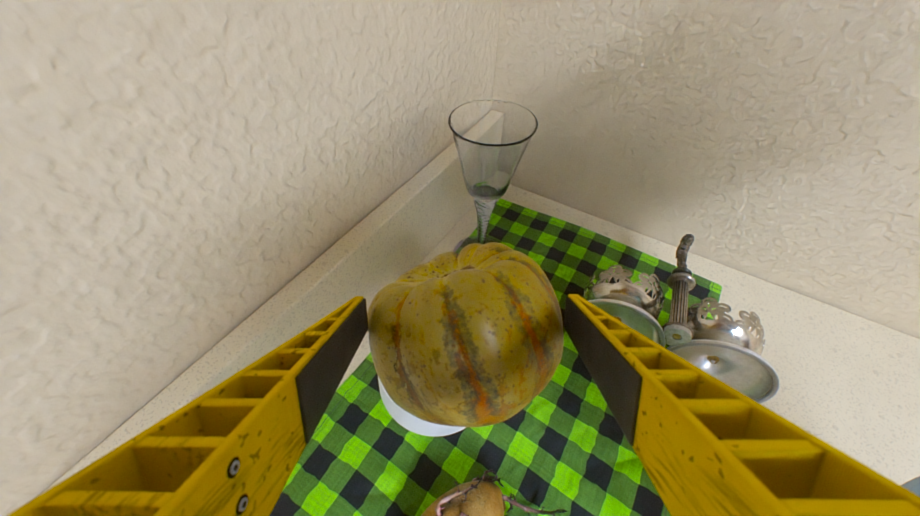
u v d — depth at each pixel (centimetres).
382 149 30.3
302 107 22.1
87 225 15.5
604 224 45.9
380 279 35.0
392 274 36.7
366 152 28.8
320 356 10.6
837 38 25.8
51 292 15.4
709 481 6.5
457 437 29.2
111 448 19.6
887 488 5.5
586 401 31.1
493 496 23.8
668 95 33.8
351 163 27.8
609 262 41.6
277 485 8.3
